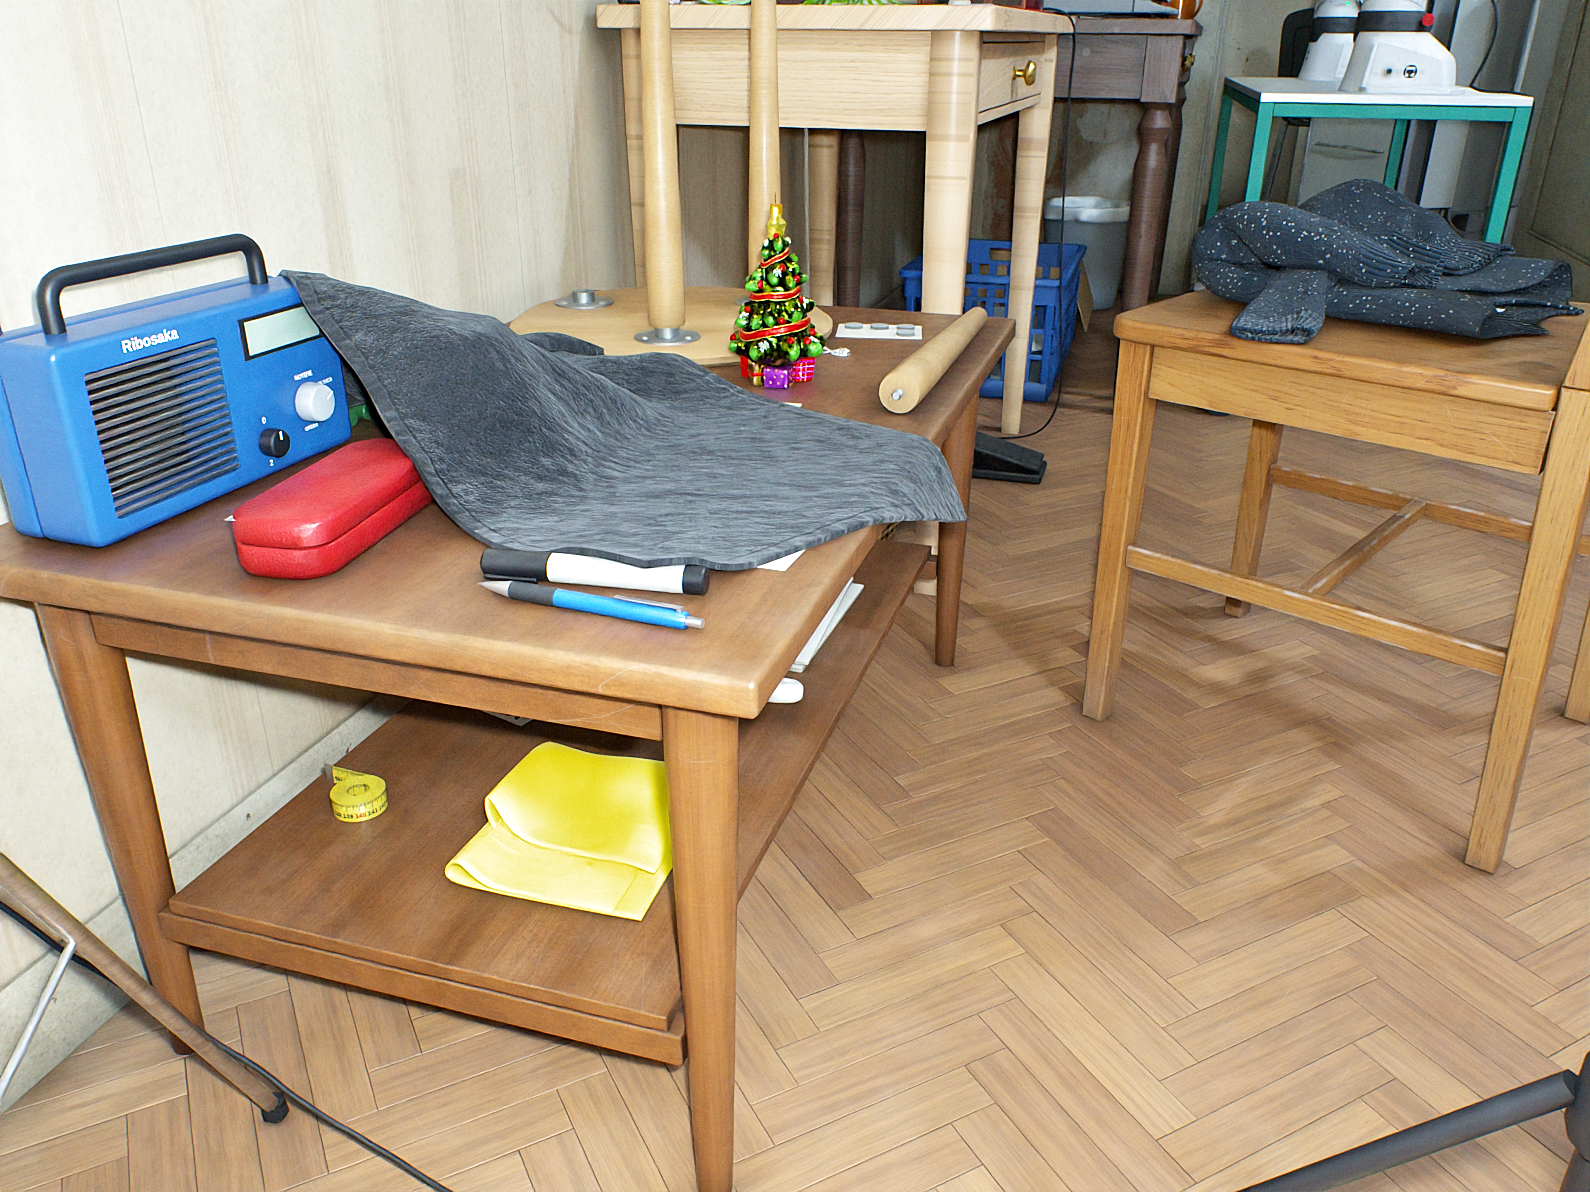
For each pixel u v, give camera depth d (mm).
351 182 1128
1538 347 1113
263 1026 959
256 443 843
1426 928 1075
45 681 879
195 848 1034
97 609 712
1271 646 1574
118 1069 918
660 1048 773
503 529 768
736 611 673
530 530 768
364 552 745
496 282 1388
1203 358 1188
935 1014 976
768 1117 882
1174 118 3444
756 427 969
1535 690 1069
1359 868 1152
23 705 864
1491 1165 849
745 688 601
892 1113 886
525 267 1445
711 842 689
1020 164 2198
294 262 1069
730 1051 768
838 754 1328
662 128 1106
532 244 1453
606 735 1072
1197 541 1898
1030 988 1003
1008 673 1500
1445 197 3491
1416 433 1078
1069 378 2801
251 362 828
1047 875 1139
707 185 1950
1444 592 1729
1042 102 2146
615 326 1243
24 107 806
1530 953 1048
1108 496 1296
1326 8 2922
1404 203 1400
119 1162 843
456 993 810
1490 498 2087
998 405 2591
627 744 1058
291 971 1015
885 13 1399
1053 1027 964
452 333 838
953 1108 890
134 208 900
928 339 1280
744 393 1046
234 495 835
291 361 864
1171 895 1115
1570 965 1033
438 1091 901
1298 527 1956
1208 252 1276
